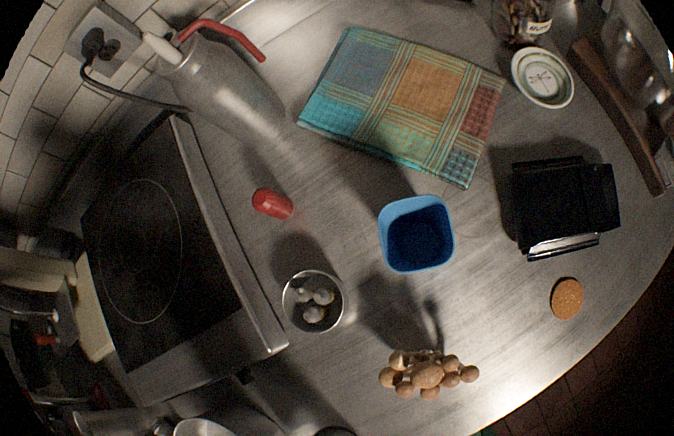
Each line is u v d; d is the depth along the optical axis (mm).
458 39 418
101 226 456
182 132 451
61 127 377
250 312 368
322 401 390
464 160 380
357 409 377
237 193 465
